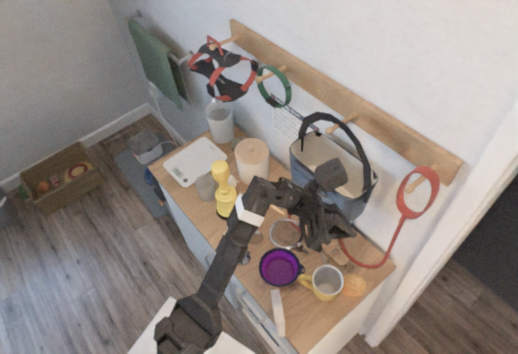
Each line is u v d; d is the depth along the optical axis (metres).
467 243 2.005
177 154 1.499
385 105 0.848
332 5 0.813
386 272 1.140
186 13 1.436
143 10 1.812
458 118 0.710
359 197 0.926
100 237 2.243
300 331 1.056
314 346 1.047
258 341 1.798
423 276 1.069
